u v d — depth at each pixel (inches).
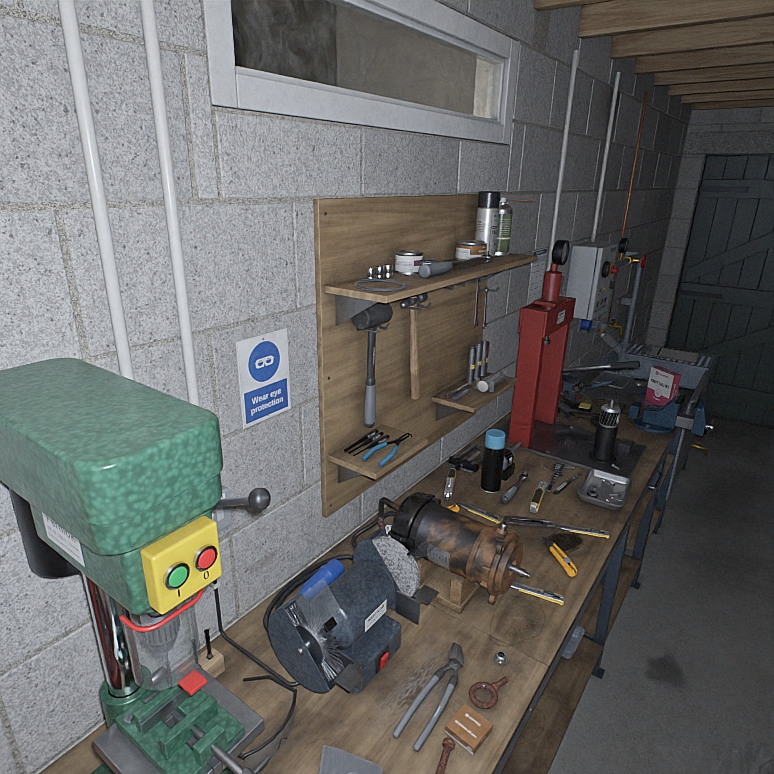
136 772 27.03
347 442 55.02
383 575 43.76
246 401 43.34
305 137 42.44
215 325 39.46
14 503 28.56
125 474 20.04
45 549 29.11
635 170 124.70
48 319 30.22
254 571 49.08
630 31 77.05
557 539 59.96
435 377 67.15
